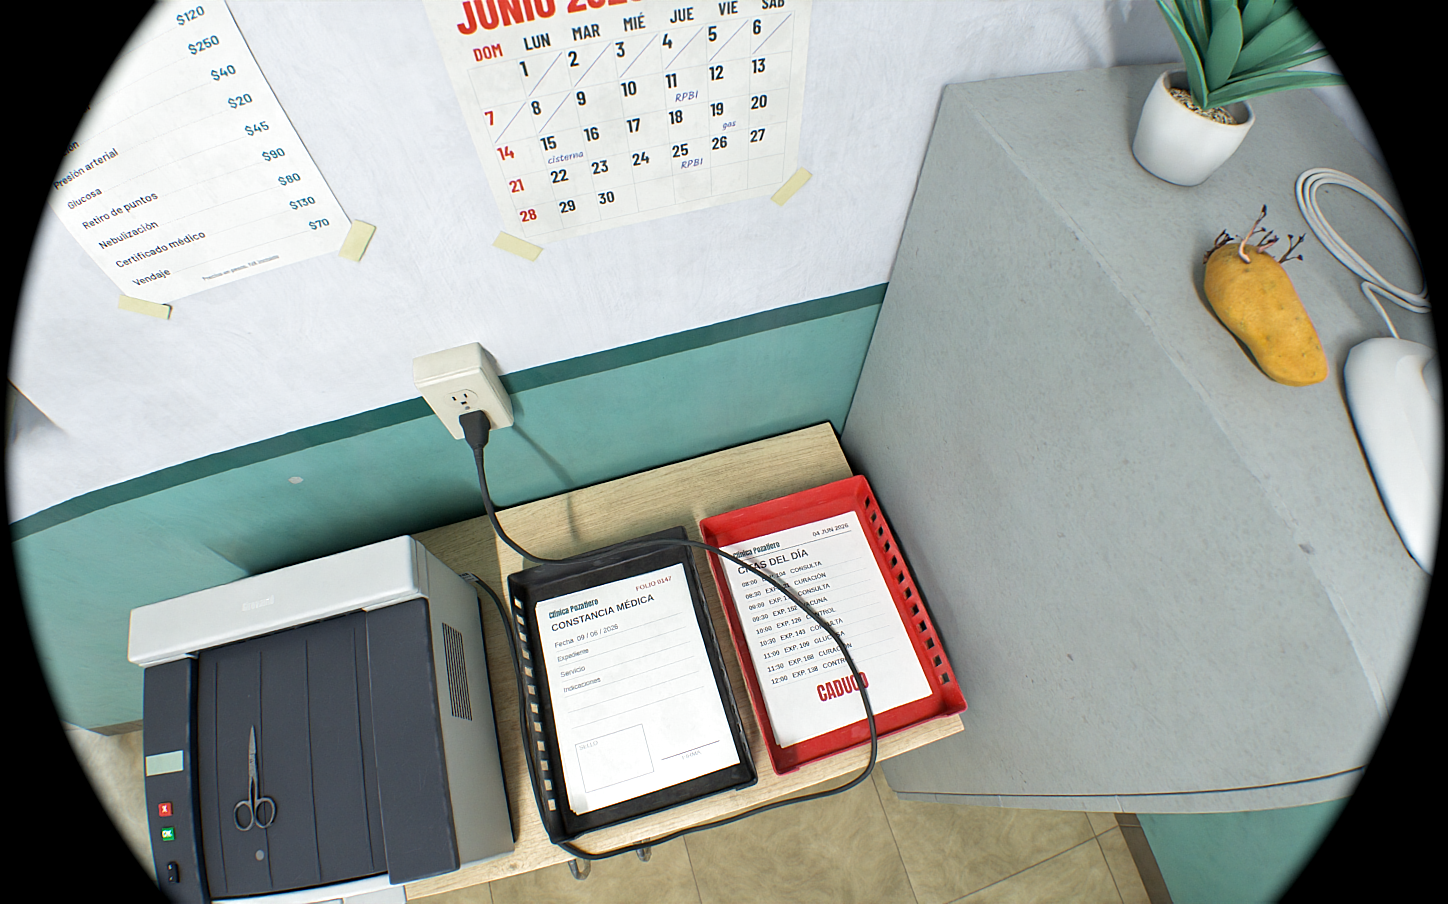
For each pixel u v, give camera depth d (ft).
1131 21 1.767
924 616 2.680
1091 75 1.808
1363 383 1.152
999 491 2.101
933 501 2.633
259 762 2.003
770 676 2.729
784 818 4.544
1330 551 1.041
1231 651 1.263
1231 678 1.275
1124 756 1.725
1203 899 3.503
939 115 1.840
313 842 1.886
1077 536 1.741
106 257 1.425
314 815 1.926
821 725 2.626
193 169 1.346
